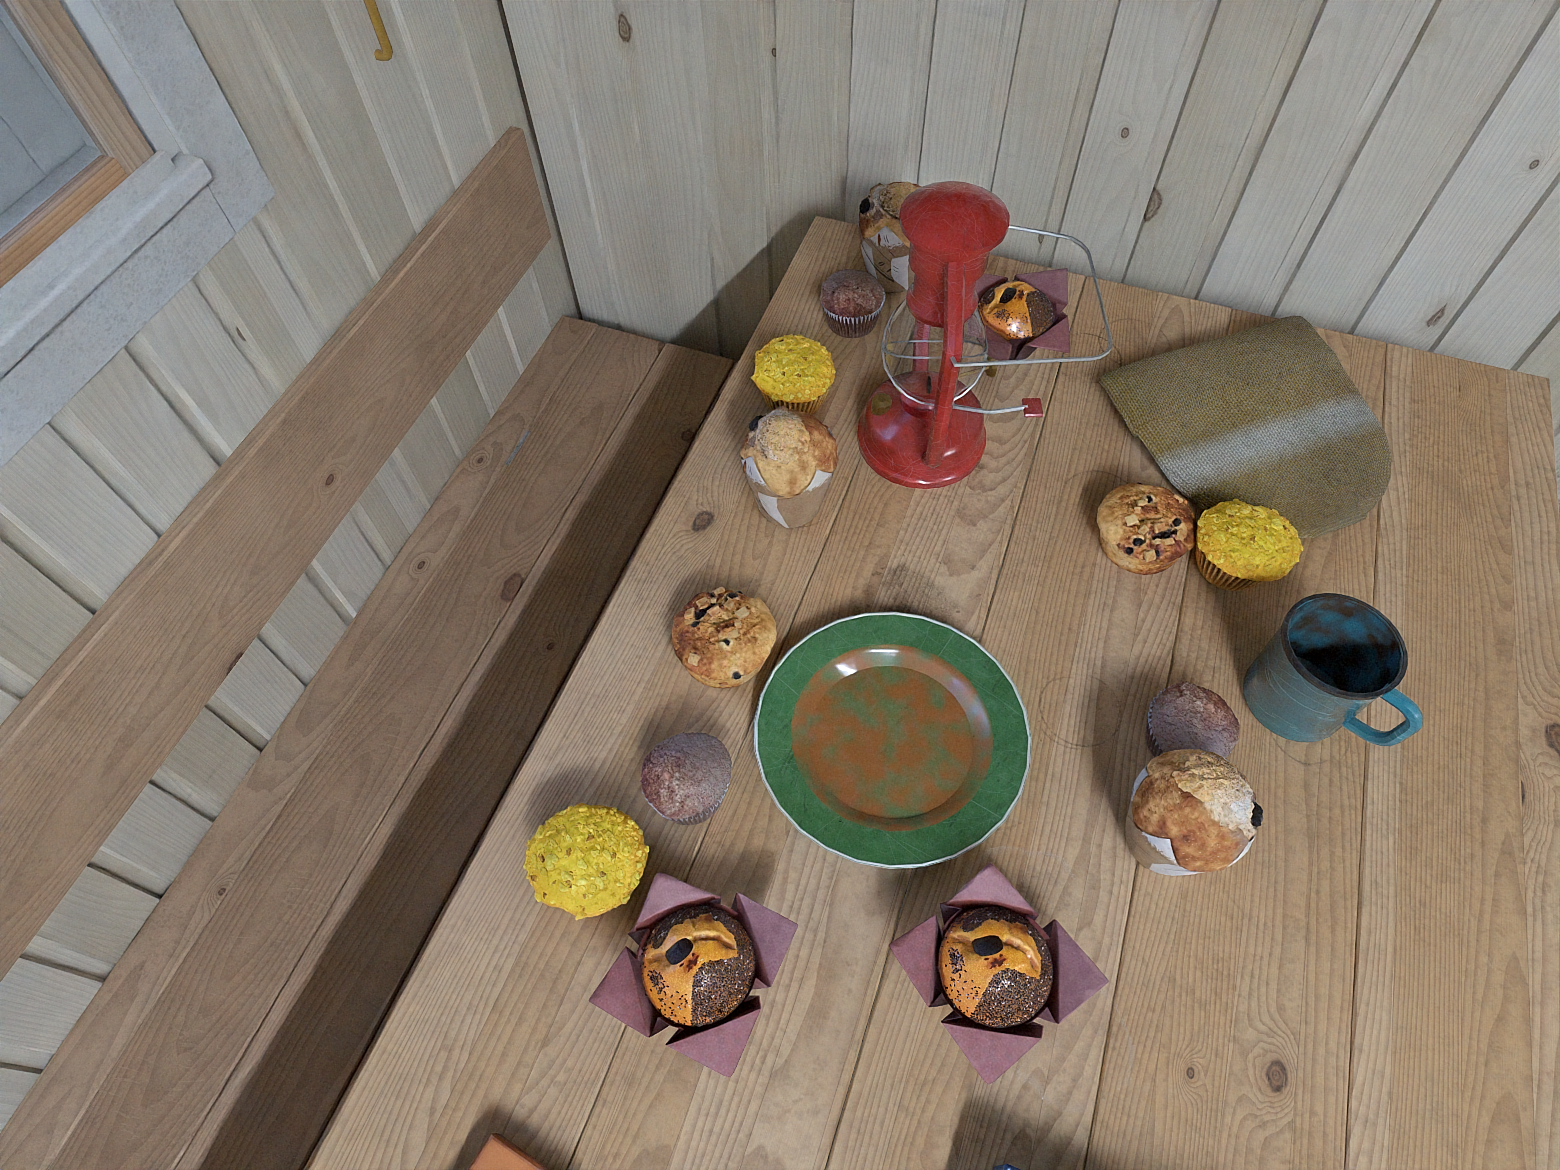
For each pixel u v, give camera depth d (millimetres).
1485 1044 640
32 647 781
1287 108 920
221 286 856
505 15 1123
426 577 1196
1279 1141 612
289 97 874
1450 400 939
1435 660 790
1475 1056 637
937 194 695
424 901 989
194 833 1016
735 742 756
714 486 889
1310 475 867
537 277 1350
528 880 701
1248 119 940
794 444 780
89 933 920
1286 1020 649
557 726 765
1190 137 973
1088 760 747
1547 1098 624
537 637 1151
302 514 1003
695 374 1374
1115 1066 635
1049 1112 621
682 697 777
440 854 1015
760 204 1218
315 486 1010
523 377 1373
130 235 737
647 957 623
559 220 1357
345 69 929
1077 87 970
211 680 947
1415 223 974
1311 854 708
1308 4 852
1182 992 659
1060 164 1046
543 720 1101
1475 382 951
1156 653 795
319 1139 884
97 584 821
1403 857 706
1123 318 1001
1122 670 787
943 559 845
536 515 1245
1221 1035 644
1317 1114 620
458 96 1085
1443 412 931
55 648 801
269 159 866
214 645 938
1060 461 902
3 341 672
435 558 1211
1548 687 777
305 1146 875
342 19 899
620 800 732
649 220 1304
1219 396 905
